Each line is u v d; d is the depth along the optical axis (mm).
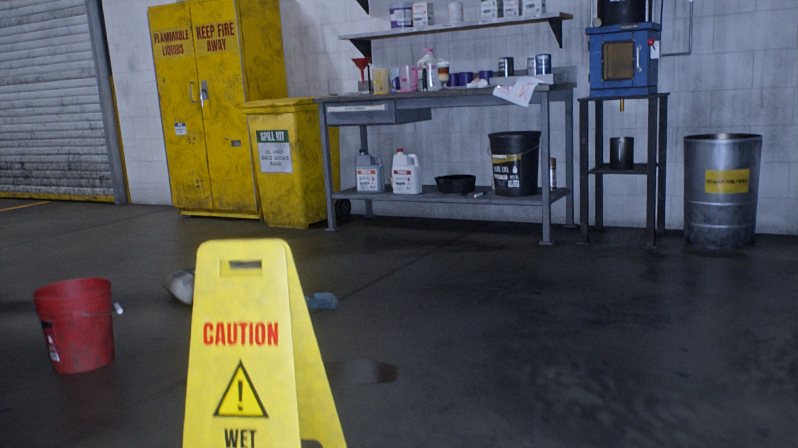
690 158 3532
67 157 6613
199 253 1492
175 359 2450
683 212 3977
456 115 4561
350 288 3204
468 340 2464
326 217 4844
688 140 3527
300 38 5053
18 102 6817
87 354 2376
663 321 2537
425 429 1842
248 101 4820
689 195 3581
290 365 1442
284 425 1437
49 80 6508
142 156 6181
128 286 3474
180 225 5102
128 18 5897
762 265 3178
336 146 4859
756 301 2694
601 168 3785
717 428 1757
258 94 4904
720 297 2766
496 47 4325
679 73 3831
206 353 1476
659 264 3297
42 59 6487
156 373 2333
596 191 4053
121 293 3352
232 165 4987
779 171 3688
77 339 2348
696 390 1973
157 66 5153
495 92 3764
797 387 1955
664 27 3819
